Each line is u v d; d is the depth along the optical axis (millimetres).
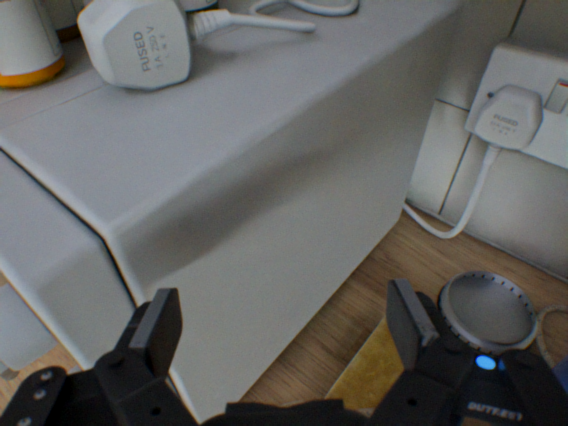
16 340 188
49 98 213
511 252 479
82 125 196
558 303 435
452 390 102
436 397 98
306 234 292
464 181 470
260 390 371
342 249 376
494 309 422
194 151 181
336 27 280
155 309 146
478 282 446
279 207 241
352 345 401
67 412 114
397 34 271
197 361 252
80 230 151
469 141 440
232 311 257
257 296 277
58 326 152
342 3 312
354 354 395
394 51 263
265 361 355
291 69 236
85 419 117
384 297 440
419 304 143
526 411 101
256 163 200
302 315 376
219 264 218
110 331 176
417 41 284
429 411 94
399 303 147
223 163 181
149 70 207
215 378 287
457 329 397
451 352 118
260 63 242
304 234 289
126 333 140
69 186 165
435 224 516
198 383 268
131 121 198
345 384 346
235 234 216
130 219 154
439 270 465
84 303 156
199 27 214
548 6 330
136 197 160
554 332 412
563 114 341
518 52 338
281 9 303
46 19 211
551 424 96
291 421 100
